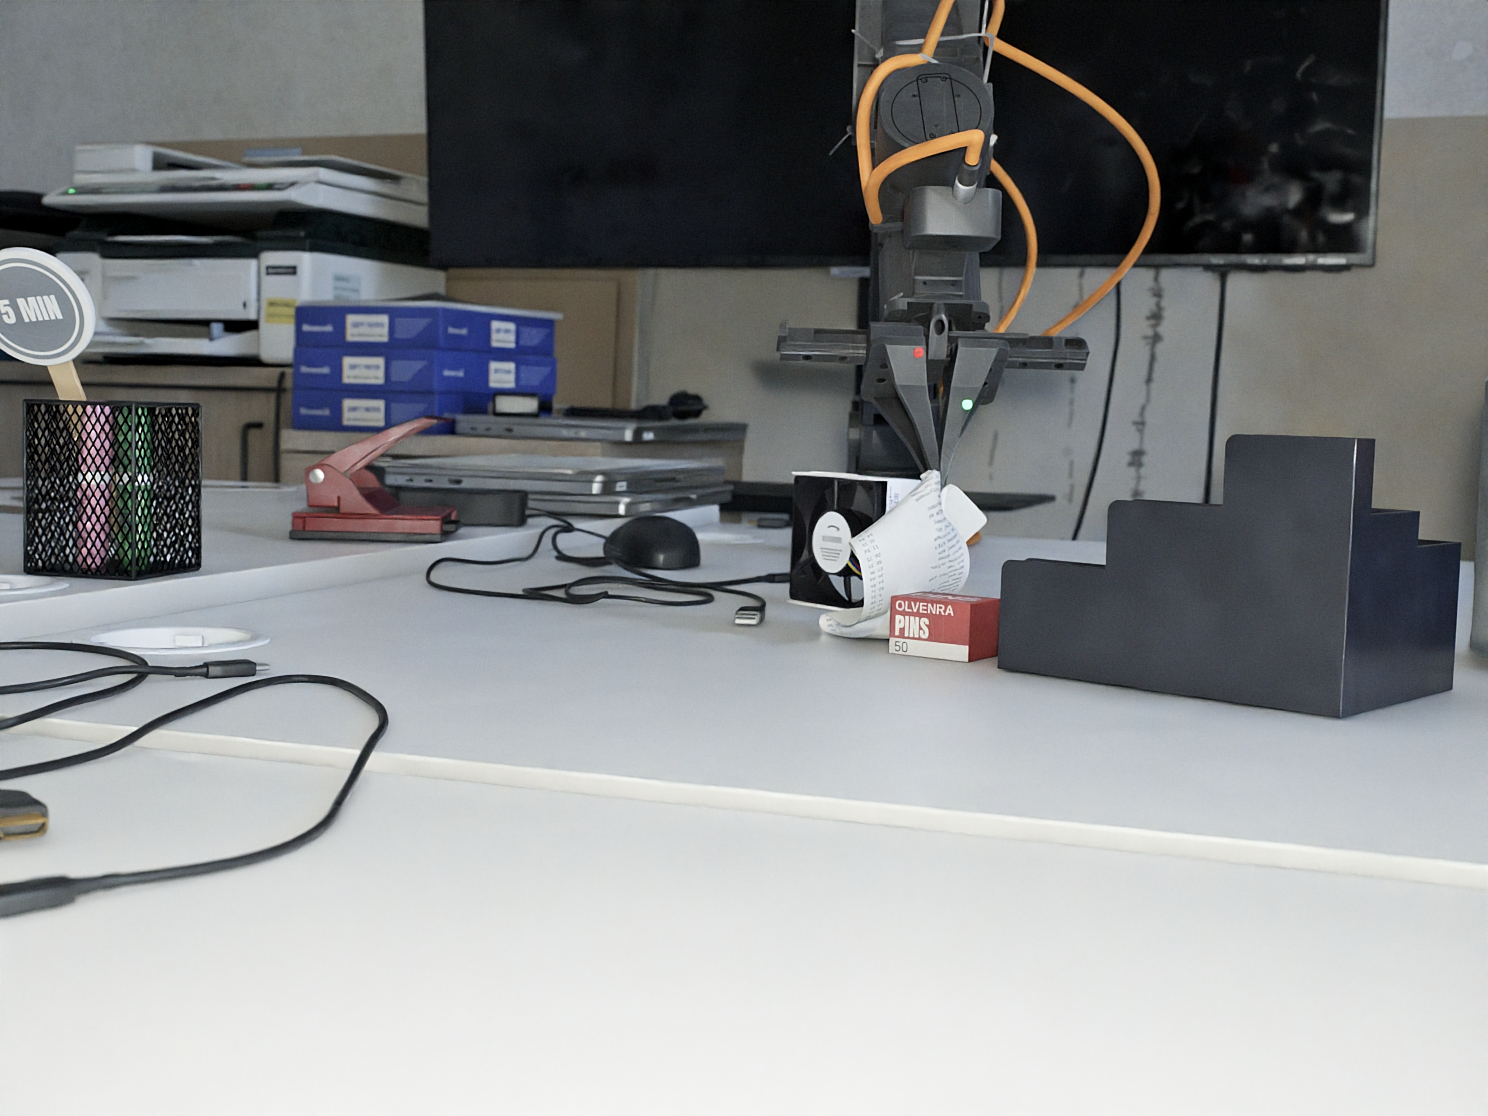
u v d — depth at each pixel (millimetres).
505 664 857
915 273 985
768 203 2216
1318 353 2349
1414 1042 390
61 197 2455
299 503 1720
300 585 1141
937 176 972
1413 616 808
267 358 2384
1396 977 435
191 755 656
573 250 2320
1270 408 2371
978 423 2511
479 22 2321
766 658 900
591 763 632
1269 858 542
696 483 1827
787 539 1671
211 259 2405
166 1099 340
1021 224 2108
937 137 958
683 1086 354
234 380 2362
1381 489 2322
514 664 857
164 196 2393
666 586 1228
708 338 2655
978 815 571
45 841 528
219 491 1879
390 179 2628
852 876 514
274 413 2357
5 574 1007
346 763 645
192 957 425
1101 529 2450
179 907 465
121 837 535
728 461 2487
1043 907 487
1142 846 554
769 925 464
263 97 2936
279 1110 337
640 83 2254
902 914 477
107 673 768
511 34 2307
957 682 839
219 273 2392
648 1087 353
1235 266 2030
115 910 461
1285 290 2364
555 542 1440
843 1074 362
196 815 565
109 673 769
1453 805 601
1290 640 775
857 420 1429
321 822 545
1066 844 562
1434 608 825
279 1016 387
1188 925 474
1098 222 2076
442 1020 387
